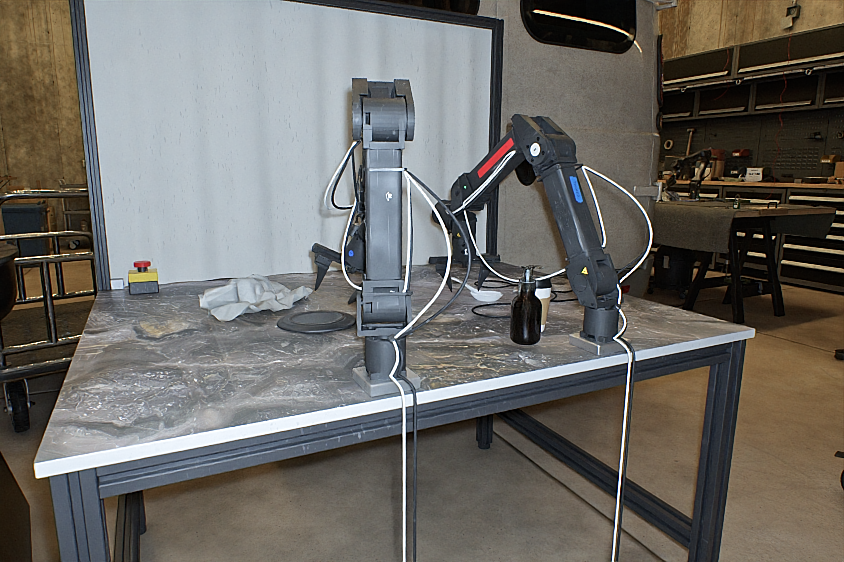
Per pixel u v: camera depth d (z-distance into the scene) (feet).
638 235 8.366
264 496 5.840
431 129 6.033
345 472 6.324
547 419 7.722
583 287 3.245
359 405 2.518
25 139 23.296
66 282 16.676
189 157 5.023
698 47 21.360
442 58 5.978
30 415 7.680
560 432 7.338
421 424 2.725
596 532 5.297
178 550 4.991
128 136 4.804
